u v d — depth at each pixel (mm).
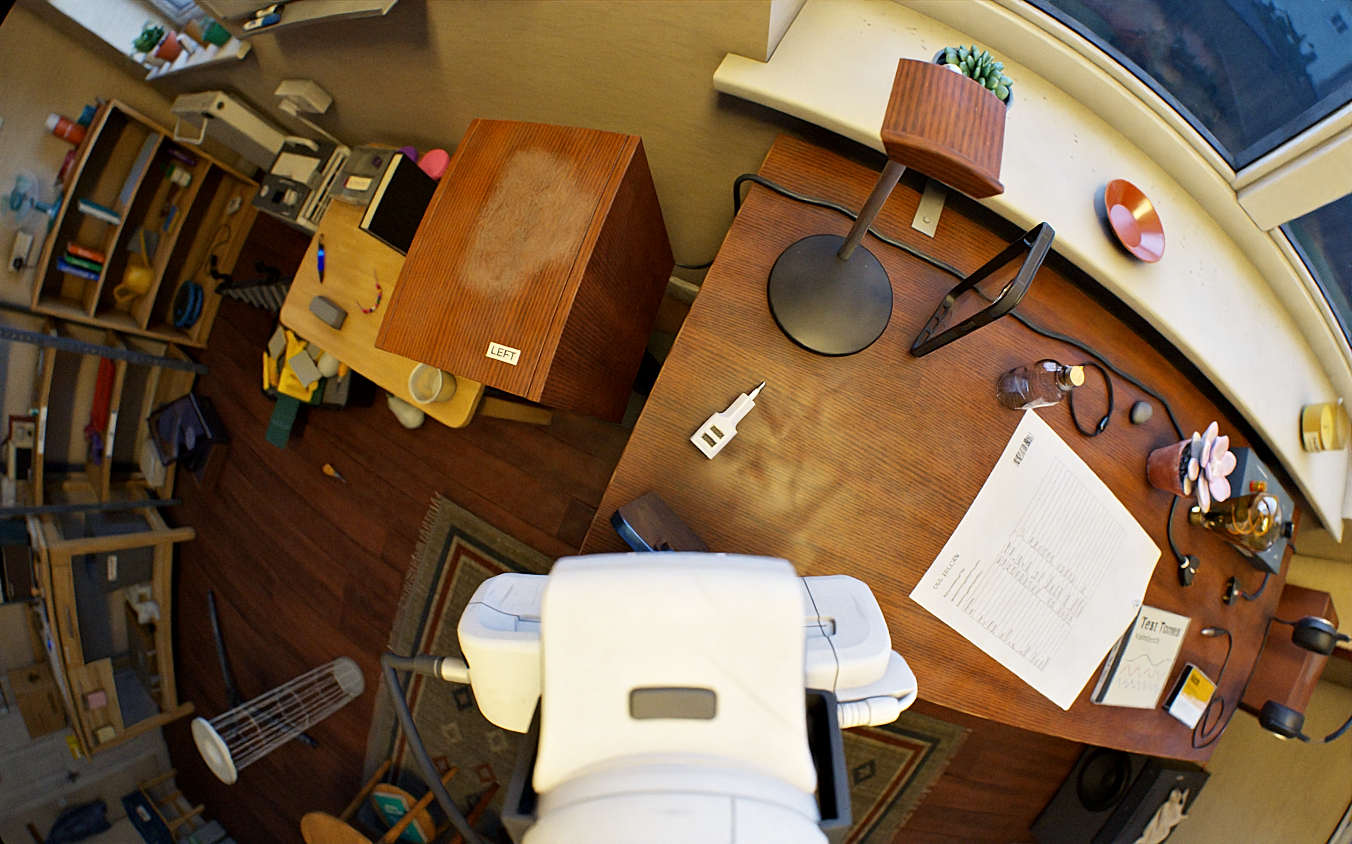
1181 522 370
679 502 407
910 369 400
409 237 701
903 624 390
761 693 102
